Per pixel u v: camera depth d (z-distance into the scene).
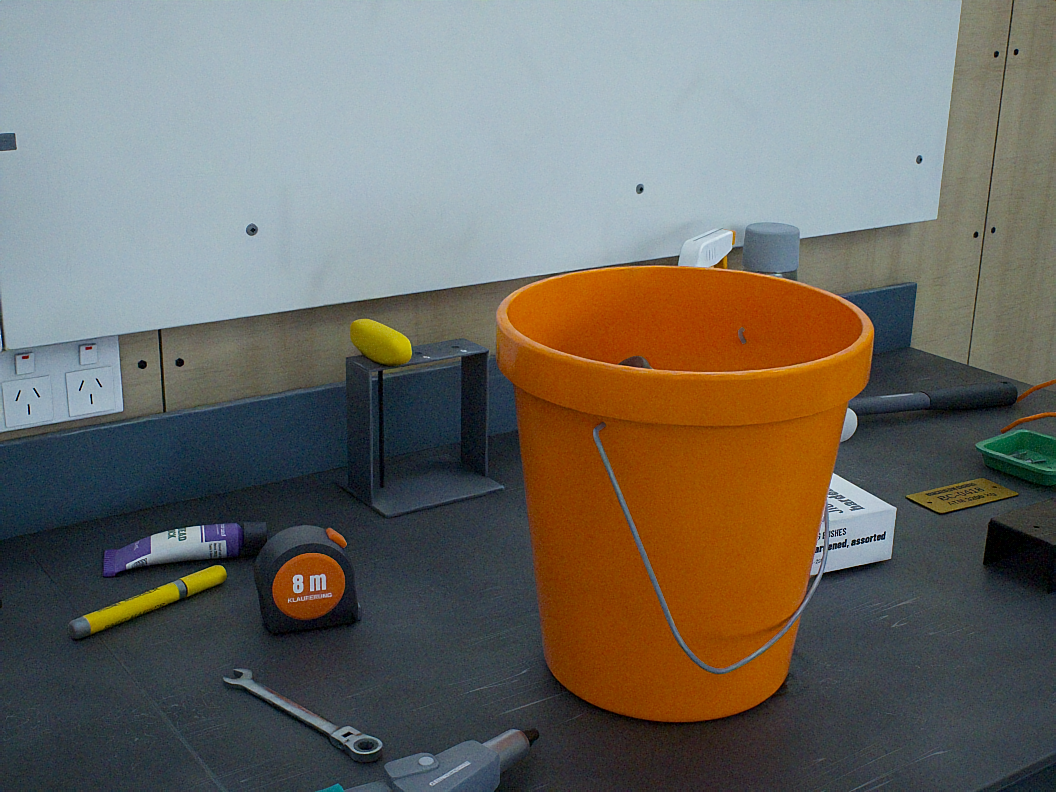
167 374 1.327
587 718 0.998
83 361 1.262
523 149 1.444
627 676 0.979
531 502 0.995
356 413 1.343
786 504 0.931
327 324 1.411
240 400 1.366
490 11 1.378
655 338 1.111
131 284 1.244
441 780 0.872
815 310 1.043
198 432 1.343
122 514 1.322
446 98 1.376
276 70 1.267
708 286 1.097
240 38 1.240
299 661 1.066
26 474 1.257
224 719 0.986
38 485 1.266
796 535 0.954
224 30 1.230
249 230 1.292
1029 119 1.964
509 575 1.215
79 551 1.242
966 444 1.557
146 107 1.209
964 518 1.358
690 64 1.540
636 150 1.530
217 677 1.040
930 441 1.563
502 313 0.976
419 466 1.445
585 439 0.912
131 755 0.941
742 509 0.915
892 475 1.462
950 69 1.786
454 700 1.017
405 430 1.480
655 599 0.944
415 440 1.491
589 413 0.902
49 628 1.106
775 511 0.928
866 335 0.939
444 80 1.369
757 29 1.582
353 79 1.313
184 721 0.982
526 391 0.925
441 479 1.413
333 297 1.364
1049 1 1.919
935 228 1.912
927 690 1.045
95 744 0.952
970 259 1.974
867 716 1.009
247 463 1.382
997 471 1.480
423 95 1.360
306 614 1.101
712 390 0.863
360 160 1.340
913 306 1.904
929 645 1.112
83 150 1.188
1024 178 1.994
